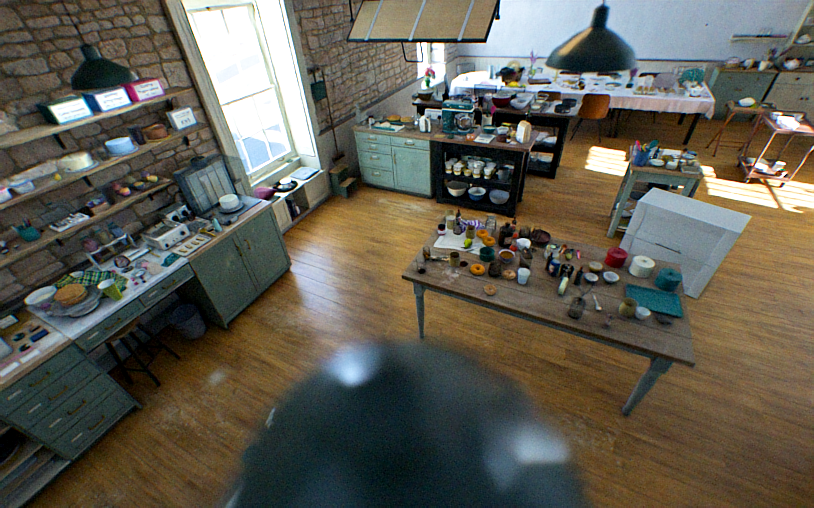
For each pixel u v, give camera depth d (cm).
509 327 312.2
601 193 481.5
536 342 298.0
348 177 11.8
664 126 655.5
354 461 20.5
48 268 254.0
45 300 234.3
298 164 497.0
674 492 208.8
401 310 336.1
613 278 239.1
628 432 236.8
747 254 367.1
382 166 495.5
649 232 329.5
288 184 447.5
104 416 248.3
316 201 494.6
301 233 450.7
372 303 15.9
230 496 29.5
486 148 411.3
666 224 315.2
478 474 24.3
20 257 239.8
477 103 527.4
